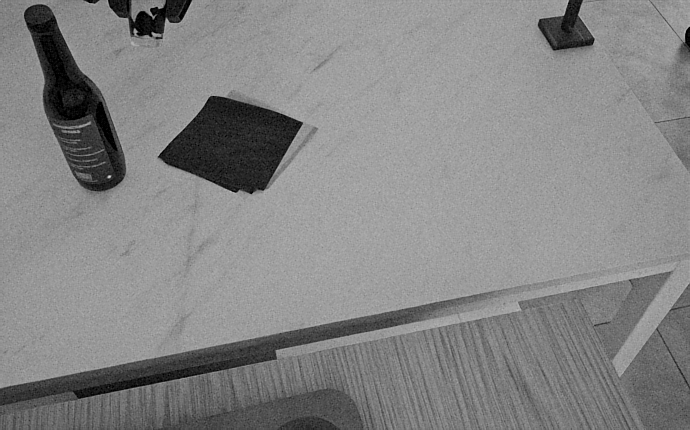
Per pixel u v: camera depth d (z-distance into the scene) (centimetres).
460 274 76.1
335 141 87.8
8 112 90.0
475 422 60.8
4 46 97.8
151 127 88.8
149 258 76.7
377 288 74.9
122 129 88.5
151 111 90.5
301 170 84.8
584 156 87.0
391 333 141.9
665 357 165.1
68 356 69.5
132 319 72.2
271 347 75.7
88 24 101.0
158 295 73.9
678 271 84.1
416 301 74.0
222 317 72.5
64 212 80.4
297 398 58.5
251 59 97.0
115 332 71.2
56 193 82.0
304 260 76.9
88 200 81.5
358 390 62.5
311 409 58.0
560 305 68.1
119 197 81.8
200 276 75.5
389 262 76.9
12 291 73.9
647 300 90.6
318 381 62.9
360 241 78.6
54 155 85.6
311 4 104.7
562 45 98.6
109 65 95.7
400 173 84.8
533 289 76.9
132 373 73.2
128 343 70.5
